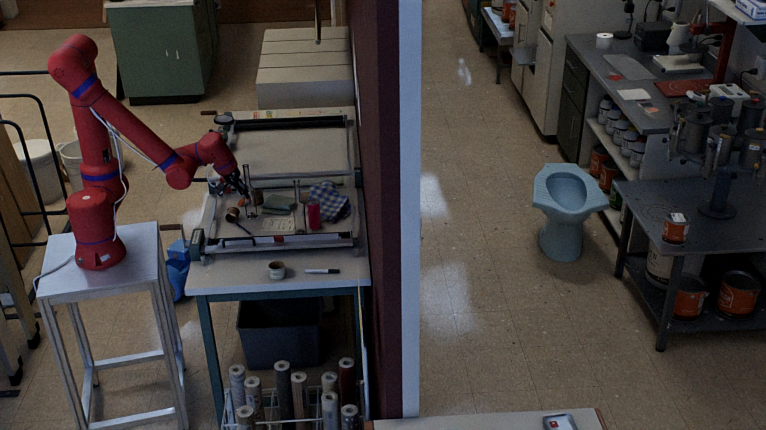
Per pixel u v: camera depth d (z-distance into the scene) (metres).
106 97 2.958
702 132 3.685
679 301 3.951
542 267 4.651
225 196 3.658
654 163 4.282
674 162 4.286
